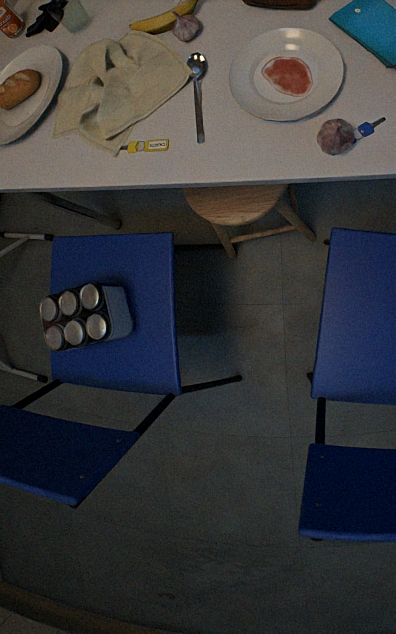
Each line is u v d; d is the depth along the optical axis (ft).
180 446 2.890
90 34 1.996
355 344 2.148
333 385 2.037
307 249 3.823
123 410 2.992
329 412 3.140
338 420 3.105
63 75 1.864
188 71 1.796
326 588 2.200
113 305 1.942
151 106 1.761
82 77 1.830
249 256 3.775
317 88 1.777
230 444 2.947
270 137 1.705
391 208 4.017
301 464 2.891
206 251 3.778
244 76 1.789
